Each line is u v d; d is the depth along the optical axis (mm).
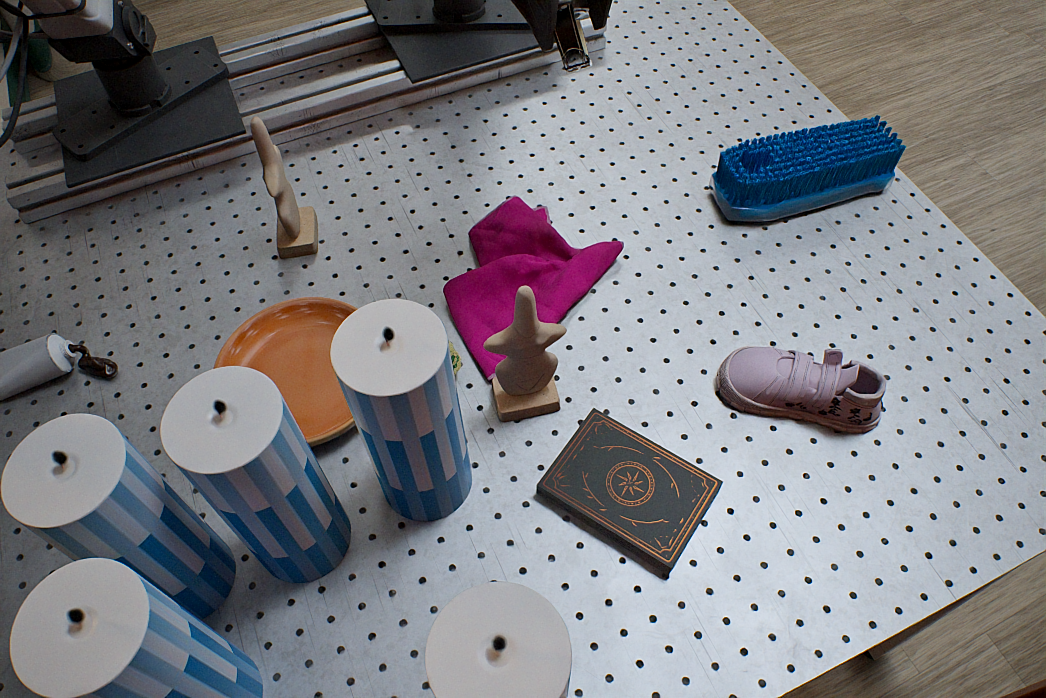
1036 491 661
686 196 866
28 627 410
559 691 390
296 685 585
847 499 661
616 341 754
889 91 2034
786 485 669
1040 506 653
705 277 796
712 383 727
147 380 737
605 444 673
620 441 675
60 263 820
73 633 409
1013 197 1817
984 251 1726
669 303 778
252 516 514
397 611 615
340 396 714
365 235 834
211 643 498
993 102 2009
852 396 658
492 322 766
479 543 645
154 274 809
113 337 766
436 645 404
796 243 820
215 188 878
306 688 583
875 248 815
